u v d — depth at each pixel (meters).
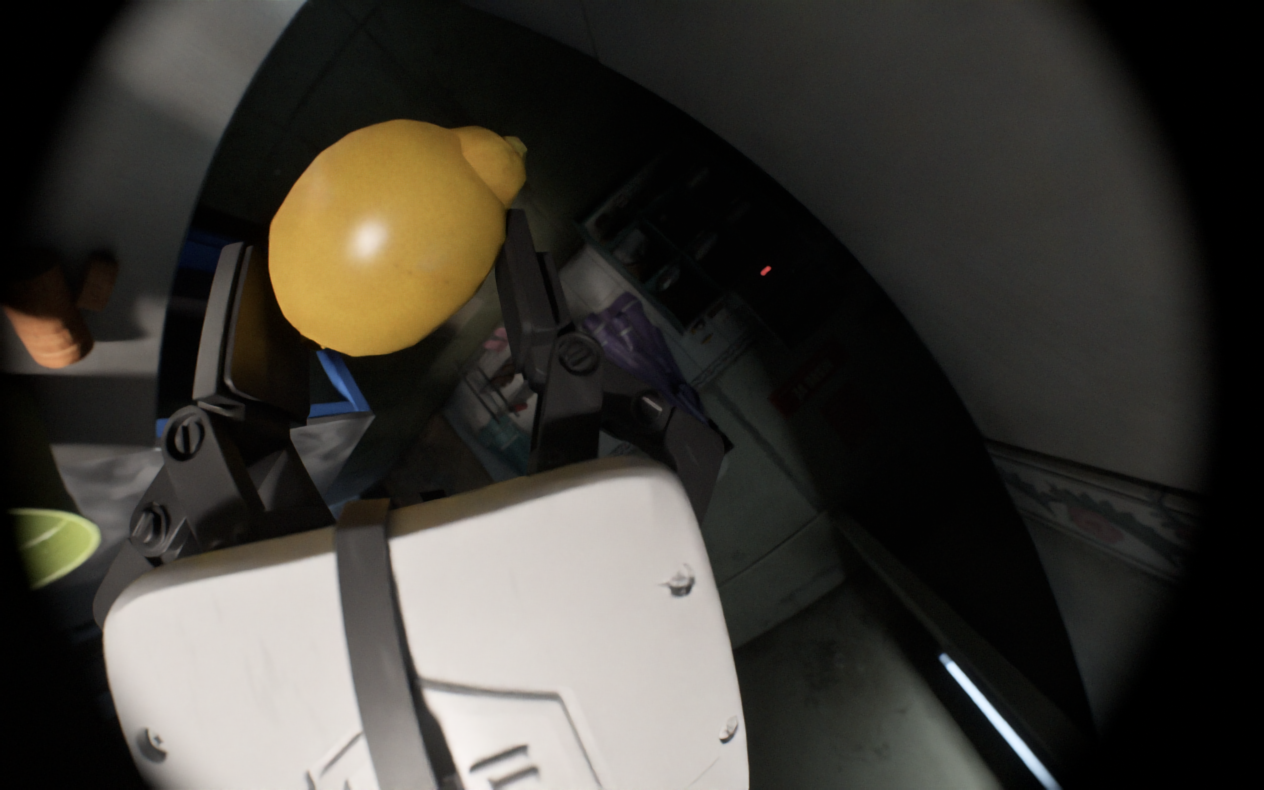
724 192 1.650
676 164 1.703
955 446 1.470
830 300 1.370
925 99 0.056
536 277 0.064
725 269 1.763
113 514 0.131
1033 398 0.083
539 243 1.587
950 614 0.681
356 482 2.017
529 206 1.284
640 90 1.069
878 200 0.103
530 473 0.068
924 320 0.126
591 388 0.062
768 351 1.749
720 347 1.812
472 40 0.537
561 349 0.065
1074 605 0.089
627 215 1.761
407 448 2.355
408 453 2.384
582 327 1.793
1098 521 0.062
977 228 0.070
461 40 0.521
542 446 0.055
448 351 1.761
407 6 0.381
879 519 1.615
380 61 0.444
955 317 0.105
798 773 0.824
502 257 0.071
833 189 0.121
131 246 0.074
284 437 0.051
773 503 1.780
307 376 0.063
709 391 1.838
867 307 1.589
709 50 0.104
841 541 1.680
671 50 0.119
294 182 0.509
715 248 1.767
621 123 1.191
